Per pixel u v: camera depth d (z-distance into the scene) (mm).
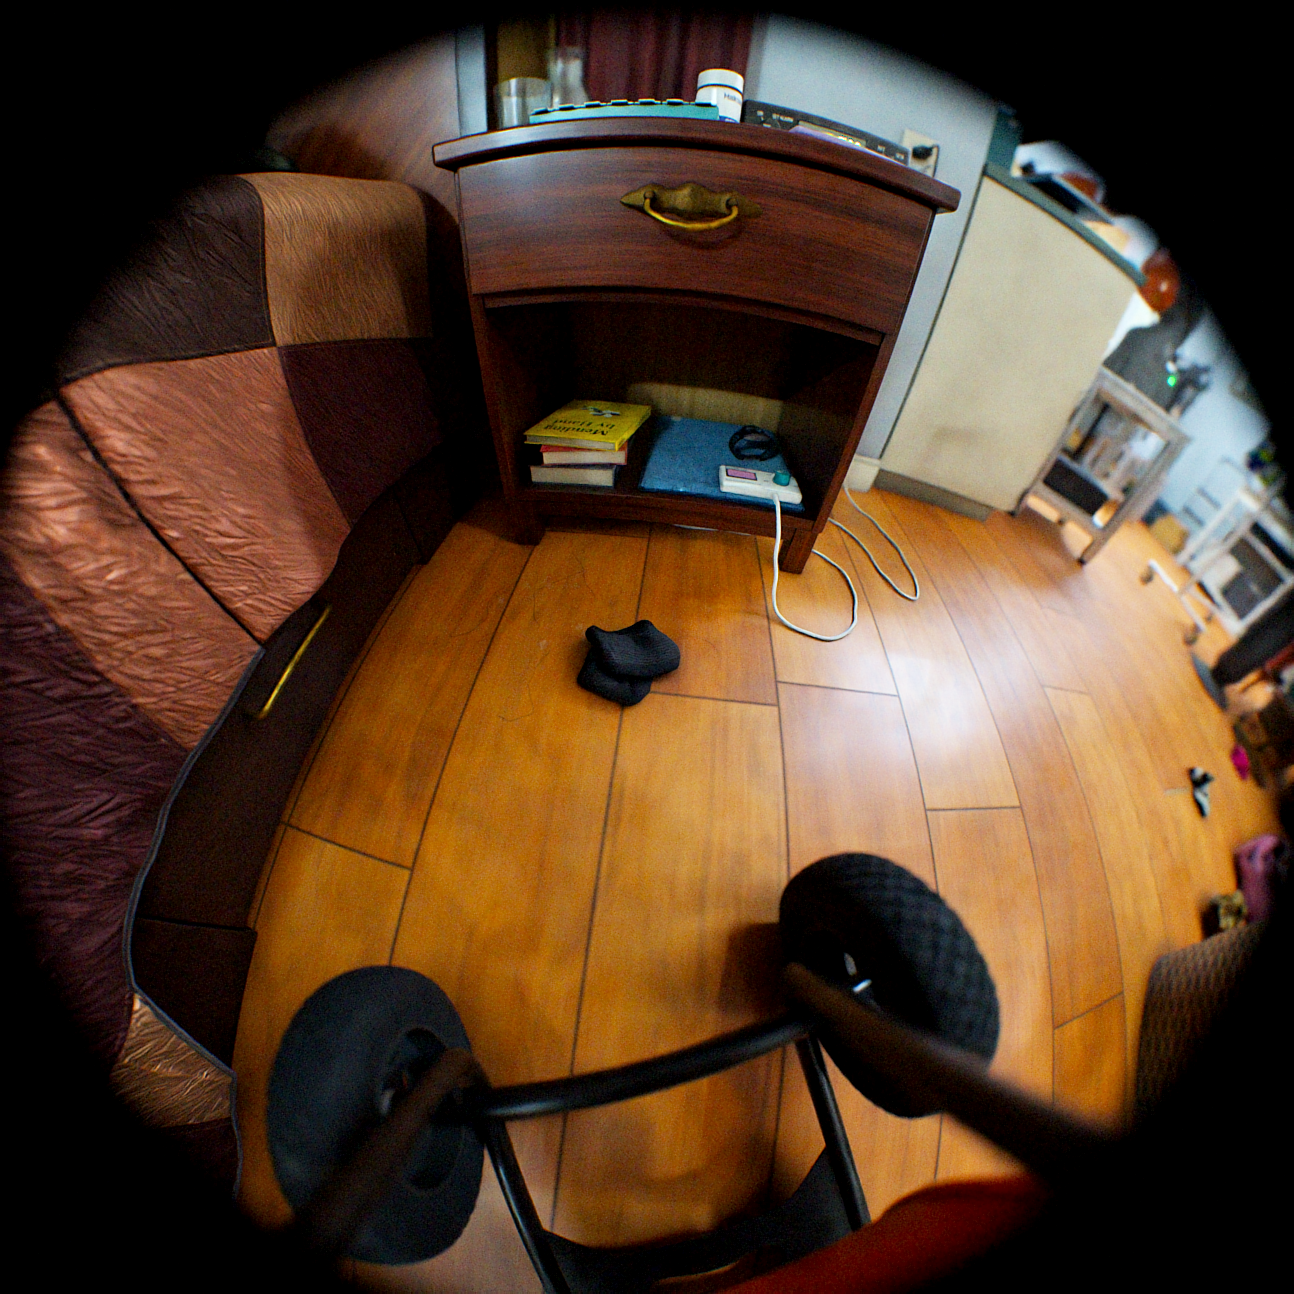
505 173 177
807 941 252
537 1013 262
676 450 596
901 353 541
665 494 526
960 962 130
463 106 161
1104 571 843
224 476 172
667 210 211
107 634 111
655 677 473
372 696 436
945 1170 141
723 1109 215
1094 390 494
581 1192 163
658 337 591
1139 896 272
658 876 342
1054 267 278
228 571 197
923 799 388
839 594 583
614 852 353
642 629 461
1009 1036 216
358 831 339
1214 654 698
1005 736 440
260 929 257
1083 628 618
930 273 391
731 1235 118
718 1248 111
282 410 229
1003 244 295
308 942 263
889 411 651
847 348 372
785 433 660
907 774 407
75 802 87
